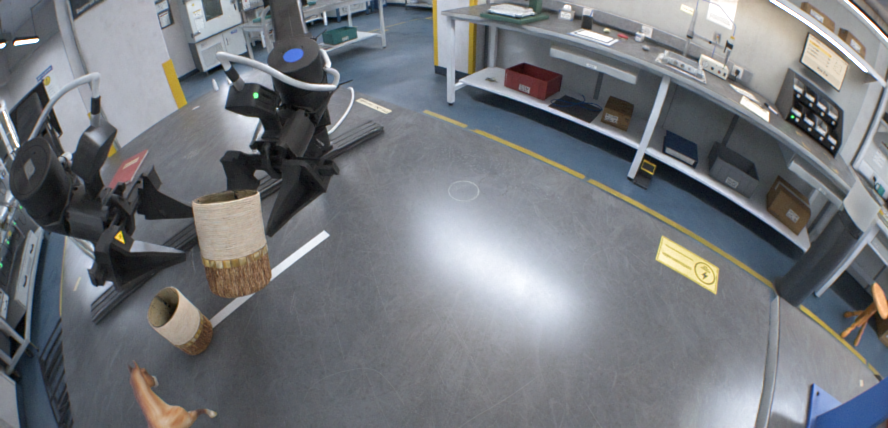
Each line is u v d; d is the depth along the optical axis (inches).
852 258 33.96
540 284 19.45
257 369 15.19
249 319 17.41
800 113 43.13
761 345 14.41
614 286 19.09
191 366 14.61
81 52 22.09
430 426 13.70
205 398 13.39
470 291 19.22
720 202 74.25
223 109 40.37
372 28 205.78
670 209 71.96
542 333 17.14
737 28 52.33
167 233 22.43
